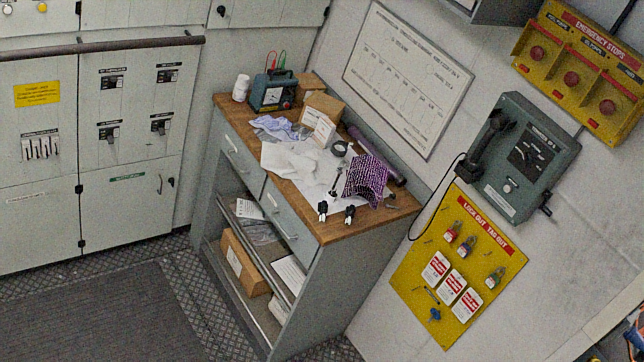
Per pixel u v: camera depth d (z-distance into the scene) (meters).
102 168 1.812
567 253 1.339
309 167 1.674
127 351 1.877
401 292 1.911
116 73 1.572
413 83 1.677
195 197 2.285
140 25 1.505
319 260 1.553
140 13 1.476
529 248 1.440
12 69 1.331
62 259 1.997
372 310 2.092
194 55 1.715
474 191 1.570
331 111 1.809
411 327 1.918
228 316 2.167
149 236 2.244
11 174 1.568
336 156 1.796
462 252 1.597
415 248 1.810
